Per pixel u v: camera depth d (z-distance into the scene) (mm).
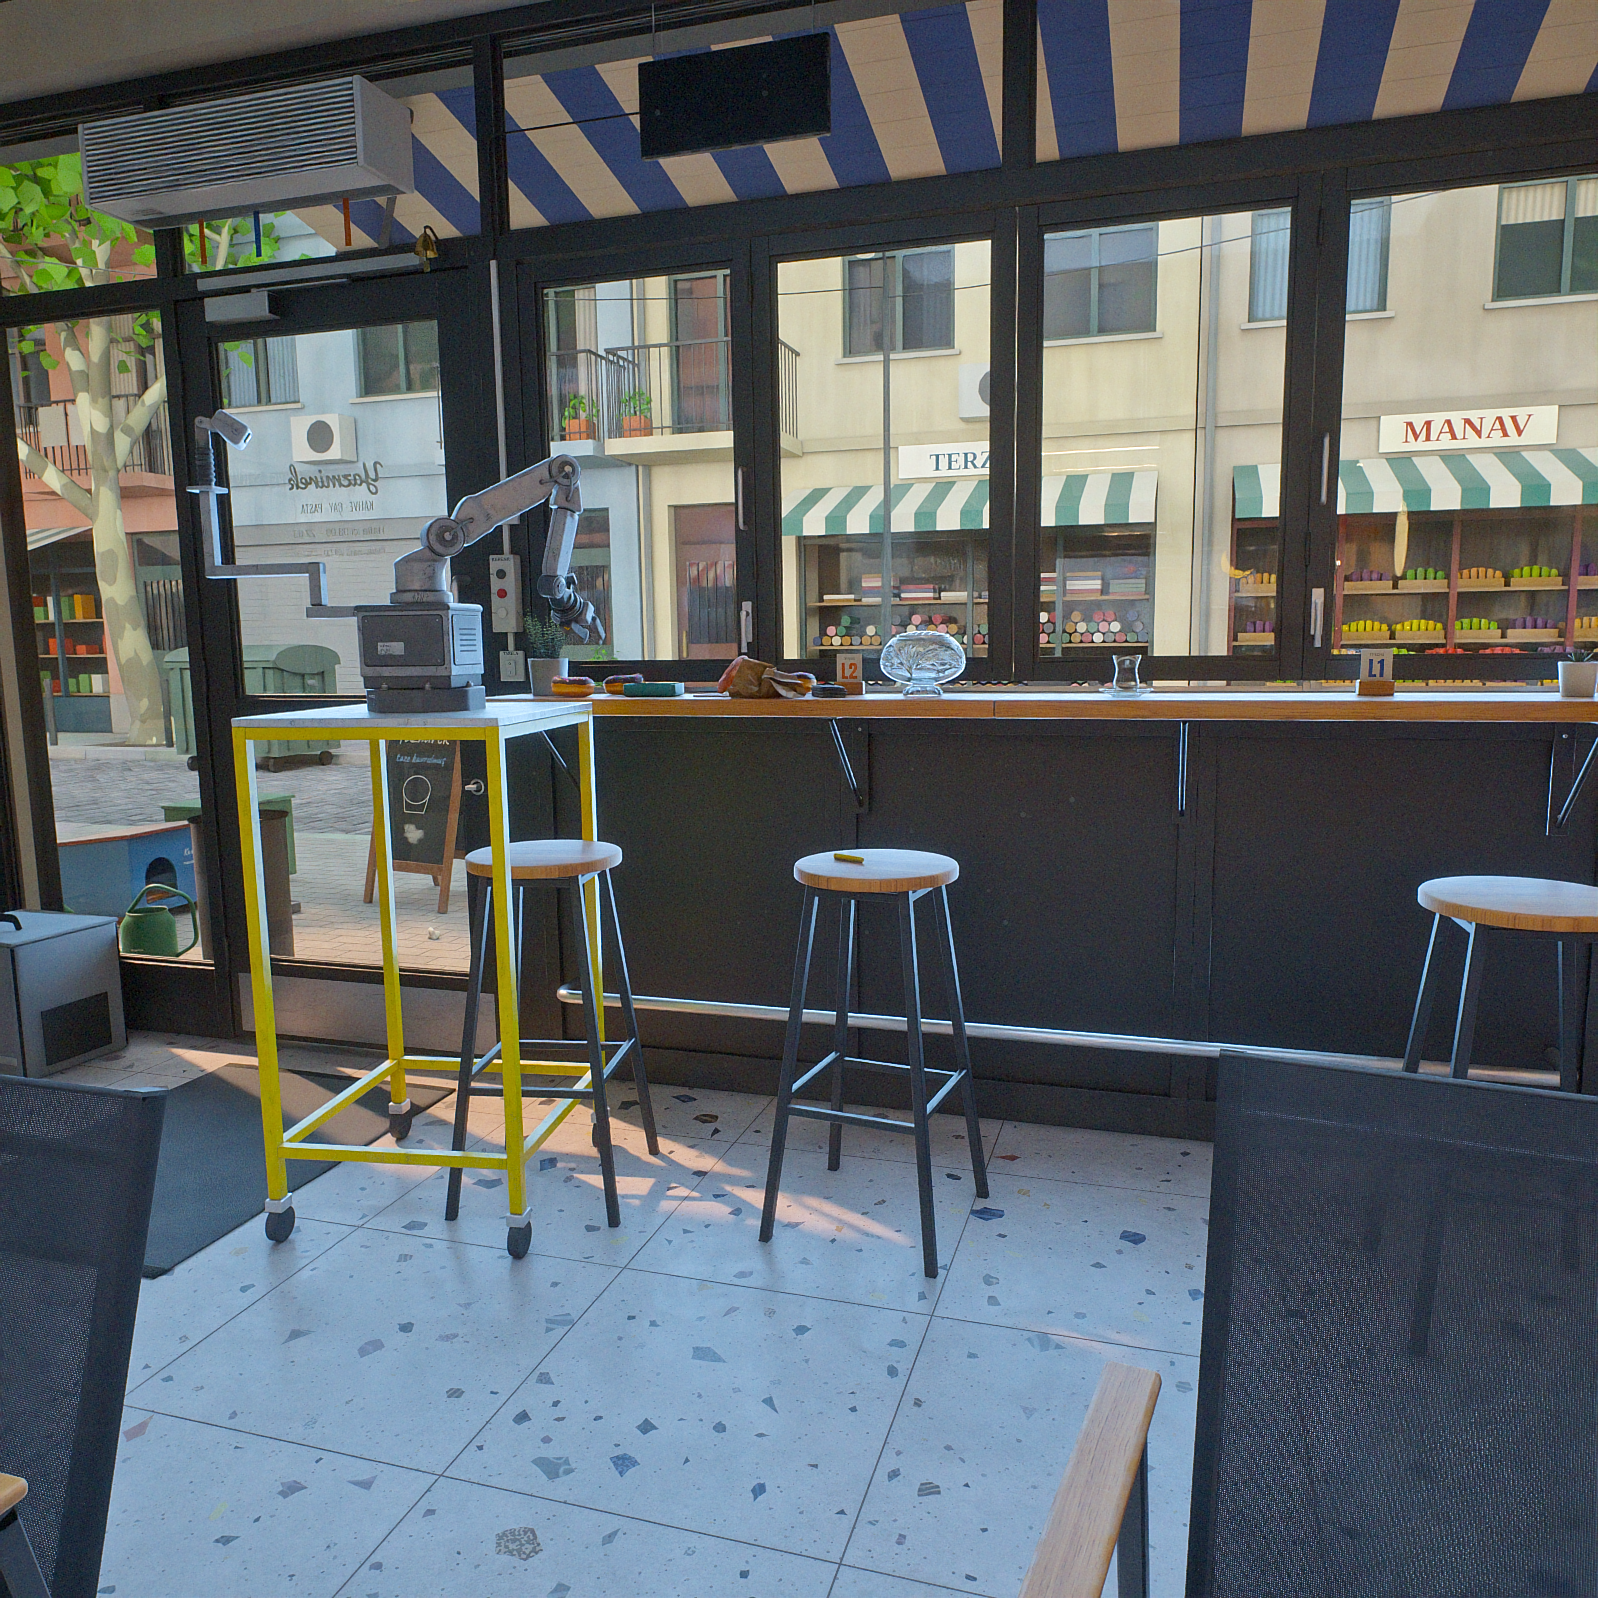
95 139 3124
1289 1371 949
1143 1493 901
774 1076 3148
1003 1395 1901
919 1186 2258
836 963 3054
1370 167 2476
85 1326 922
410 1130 2967
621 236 2965
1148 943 2835
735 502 2983
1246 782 2722
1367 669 2509
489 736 2207
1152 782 2783
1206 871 2757
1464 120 2415
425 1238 2427
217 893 3610
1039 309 2713
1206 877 2759
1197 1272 2259
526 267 3052
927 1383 1934
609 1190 2463
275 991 3603
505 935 2256
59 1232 944
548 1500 1682
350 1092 2675
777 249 2858
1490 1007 2636
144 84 3309
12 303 3542
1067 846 2861
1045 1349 2022
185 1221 2501
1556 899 1988
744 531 2976
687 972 3202
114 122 3061
